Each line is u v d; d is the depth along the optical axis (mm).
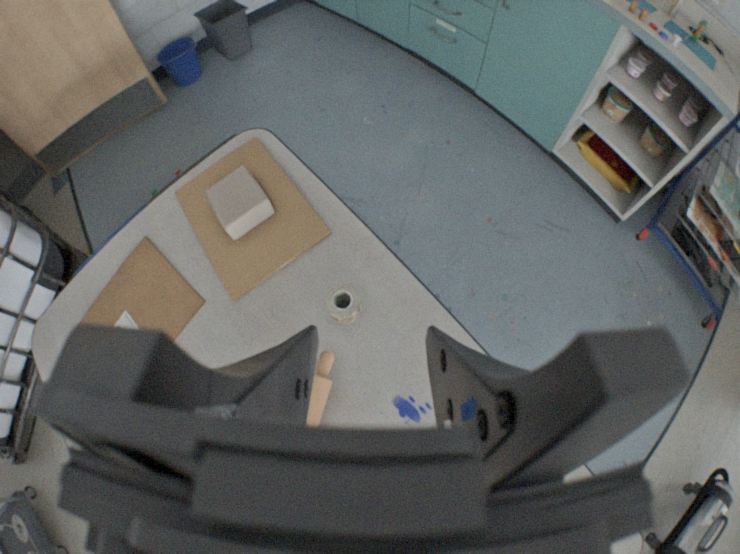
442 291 1287
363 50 1742
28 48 865
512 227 1358
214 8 1606
